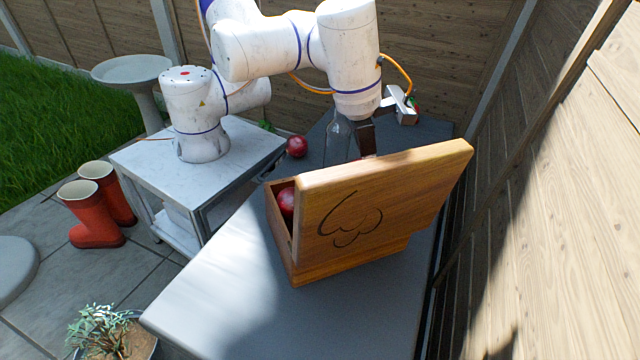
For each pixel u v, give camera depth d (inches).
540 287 17.09
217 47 19.87
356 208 17.60
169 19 66.54
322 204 15.95
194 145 38.78
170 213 48.03
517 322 17.91
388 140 42.65
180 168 39.14
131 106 83.61
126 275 48.21
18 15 92.12
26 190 61.14
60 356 39.05
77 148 68.87
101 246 51.13
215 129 39.37
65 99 84.11
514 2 40.11
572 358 12.63
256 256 26.90
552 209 18.59
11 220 55.45
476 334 23.77
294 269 22.73
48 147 72.39
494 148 37.49
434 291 42.34
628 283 11.15
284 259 24.89
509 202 25.88
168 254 51.58
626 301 10.98
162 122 70.14
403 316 23.40
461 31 45.14
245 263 26.30
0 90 87.27
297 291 24.55
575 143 18.28
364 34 18.24
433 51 48.45
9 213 56.69
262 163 42.26
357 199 16.94
